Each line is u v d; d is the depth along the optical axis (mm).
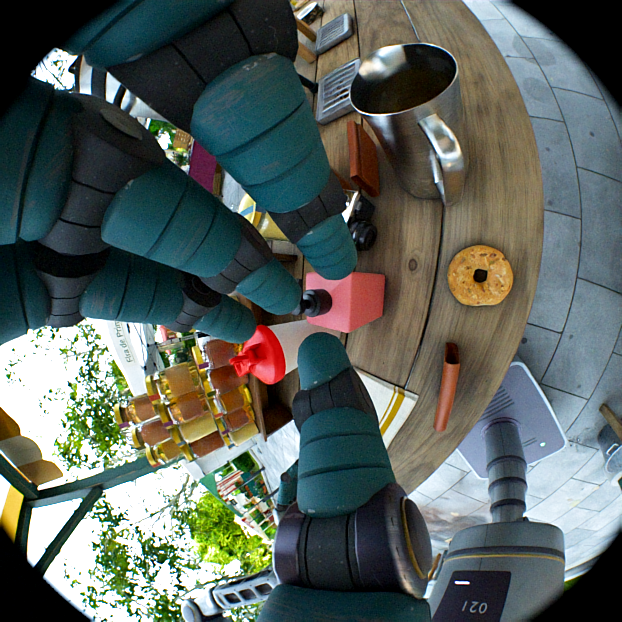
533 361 478
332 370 73
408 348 266
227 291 66
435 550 791
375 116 82
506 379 441
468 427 199
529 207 99
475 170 132
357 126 168
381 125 92
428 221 203
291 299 84
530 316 482
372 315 250
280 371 230
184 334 8766
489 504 537
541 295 426
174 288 55
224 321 81
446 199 123
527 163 76
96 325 1881
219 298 78
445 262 201
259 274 65
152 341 4001
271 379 233
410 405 269
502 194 119
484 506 562
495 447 367
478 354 186
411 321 255
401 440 296
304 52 164
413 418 273
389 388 295
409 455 285
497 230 140
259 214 263
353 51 131
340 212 56
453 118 64
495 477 272
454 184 95
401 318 267
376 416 68
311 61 197
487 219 145
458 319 202
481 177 131
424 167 128
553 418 263
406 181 175
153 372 2873
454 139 62
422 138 90
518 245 124
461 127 73
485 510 545
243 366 232
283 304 83
